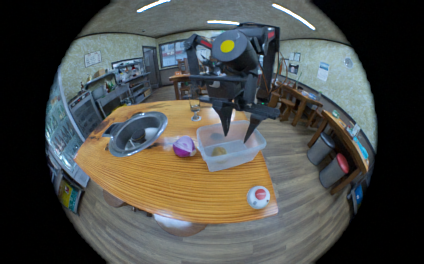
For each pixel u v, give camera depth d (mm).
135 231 420
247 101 169
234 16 1334
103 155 282
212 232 543
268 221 559
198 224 332
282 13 541
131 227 438
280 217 557
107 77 1249
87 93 635
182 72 2290
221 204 202
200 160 305
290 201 655
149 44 2363
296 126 1675
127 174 242
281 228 463
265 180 243
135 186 217
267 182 237
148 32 1742
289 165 1000
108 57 1008
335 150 987
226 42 105
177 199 208
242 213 180
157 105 649
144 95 2691
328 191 527
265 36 111
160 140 372
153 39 2442
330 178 534
